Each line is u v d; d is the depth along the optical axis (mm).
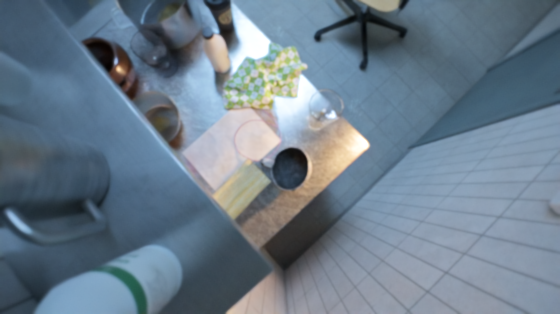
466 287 514
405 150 1778
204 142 889
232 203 866
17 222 188
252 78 872
